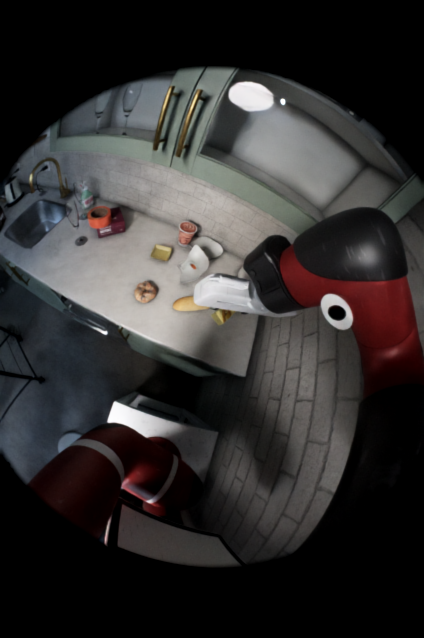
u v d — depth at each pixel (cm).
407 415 6.1
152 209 78.6
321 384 37.3
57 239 59.0
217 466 58.6
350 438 22.5
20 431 67.8
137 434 29.5
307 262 14.1
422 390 6.5
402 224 23.2
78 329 126.0
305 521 16.0
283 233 70.2
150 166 56.9
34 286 79.3
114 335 107.3
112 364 127.2
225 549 12.3
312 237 13.4
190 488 24.5
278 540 15.4
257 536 20.3
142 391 127.9
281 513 22.4
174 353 82.3
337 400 30.6
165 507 20.9
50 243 57.0
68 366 112.0
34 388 91.6
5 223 46.5
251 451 47.3
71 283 55.7
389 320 10.7
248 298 25.1
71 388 106.7
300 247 14.8
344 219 10.5
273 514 23.8
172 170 57.6
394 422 6.7
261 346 76.7
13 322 99.0
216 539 15.8
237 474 45.7
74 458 12.1
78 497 6.7
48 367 104.0
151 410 104.1
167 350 81.7
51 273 53.4
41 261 52.8
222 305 28.5
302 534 13.1
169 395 134.1
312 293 15.6
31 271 49.5
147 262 71.2
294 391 45.2
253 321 78.4
